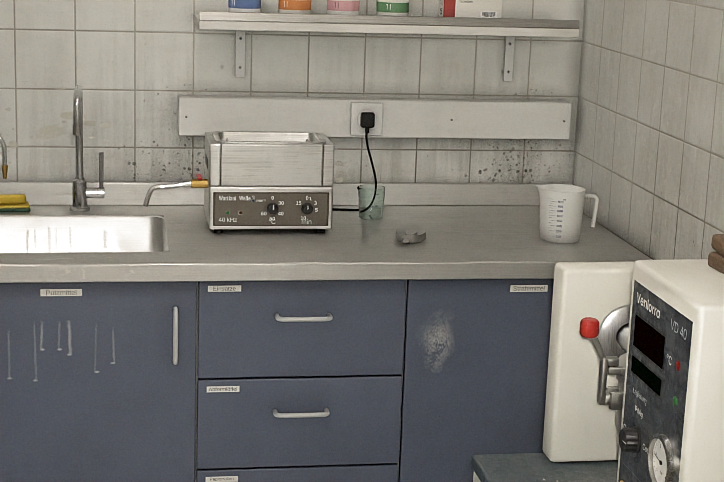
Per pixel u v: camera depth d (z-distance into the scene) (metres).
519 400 3.443
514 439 3.464
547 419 2.395
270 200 3.490
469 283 3.355
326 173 3.500
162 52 3.732
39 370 3.232
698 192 3.134
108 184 3.766
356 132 3.803
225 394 3.318
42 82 3.699
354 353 3.347
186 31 3.730
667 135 3.308
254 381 3.322
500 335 3.397
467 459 3.455
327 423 3.375
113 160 3.774
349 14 3.638
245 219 3.490
